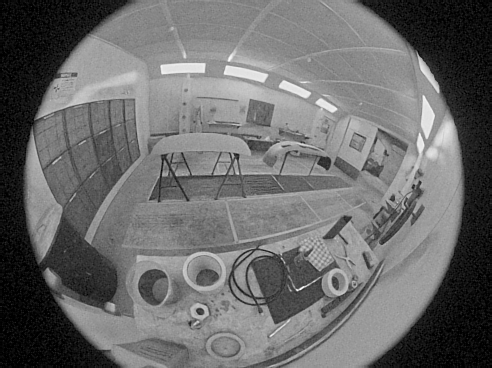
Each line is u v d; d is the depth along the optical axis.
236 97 3.066
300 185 2.753
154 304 0.159
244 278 0.326
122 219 1.179
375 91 0.954
